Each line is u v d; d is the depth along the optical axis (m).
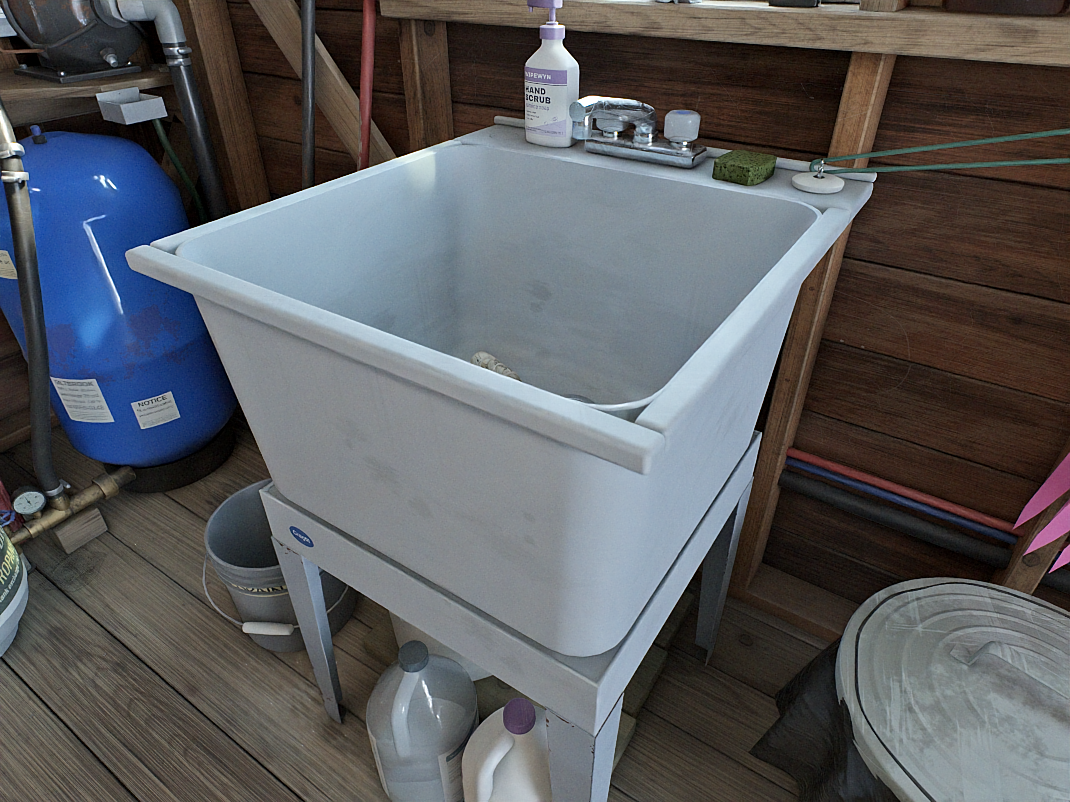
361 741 1.133
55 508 1.445
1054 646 0.794
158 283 1.385
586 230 0.965
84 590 1.397
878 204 0.961
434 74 1.223
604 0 0.922
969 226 0.912
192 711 1.179
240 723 1.160
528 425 0.462
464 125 1.295
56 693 1.209
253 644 1.288
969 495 1.087
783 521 1.317
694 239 0.881
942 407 1.045
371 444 0.644
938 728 0.718
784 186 0.830
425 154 0.964
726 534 1.100
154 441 1.517
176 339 1.456
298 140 1.578
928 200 0.924
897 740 0.716
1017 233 0.886
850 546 1.258
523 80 1.180
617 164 0.912
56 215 1.232
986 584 0.887
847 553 1.269
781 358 1.059
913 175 0.920
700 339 0.937
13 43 1.594
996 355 0.967
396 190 0.932
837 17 0.782
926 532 1.094
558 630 0.635
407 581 0.762
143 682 1.226
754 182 0.831
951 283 0.955
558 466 0.501
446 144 1.003
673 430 0.438
